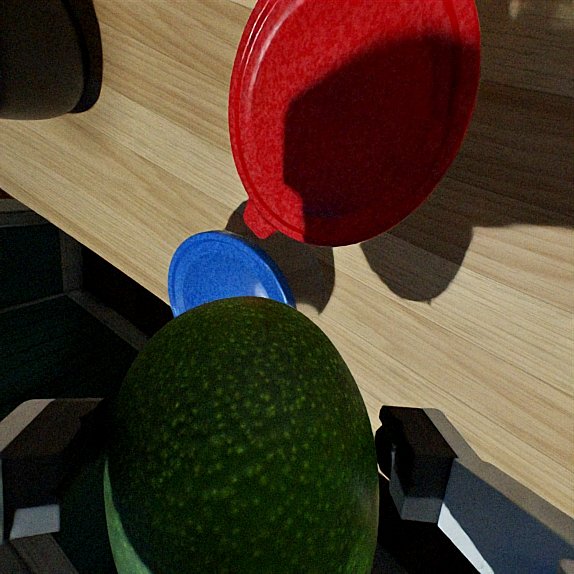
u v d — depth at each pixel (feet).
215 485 0.196
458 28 0.409
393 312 0.811
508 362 0.719
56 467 0.215
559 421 0.711
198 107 0.932
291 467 0.203
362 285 0.832
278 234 0.920
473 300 0.712
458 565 4.465
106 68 1.066
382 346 0.858
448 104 0.434
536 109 0.583
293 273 0.935
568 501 0.756
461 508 0.243
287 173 0.578
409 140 0.466
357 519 0.228
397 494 0.264
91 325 6.725
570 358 0.666
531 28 0.564
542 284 0.648
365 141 0.495
